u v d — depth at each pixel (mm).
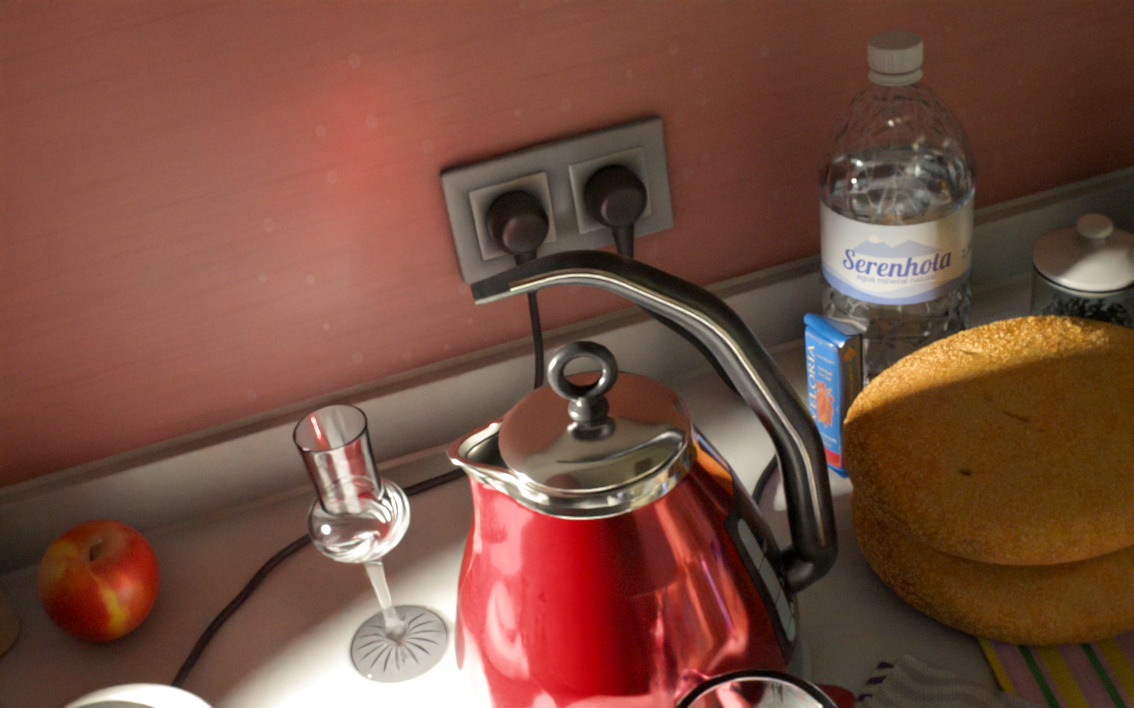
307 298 890
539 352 929
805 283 987
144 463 903
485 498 656
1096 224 891
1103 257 889
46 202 798
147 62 772
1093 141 1020
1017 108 980
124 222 821
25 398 865
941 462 723
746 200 953
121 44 761
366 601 849
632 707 642
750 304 982
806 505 676
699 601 638
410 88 831
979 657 741
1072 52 968
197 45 776
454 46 825
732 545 653
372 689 786
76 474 904
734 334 615
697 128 909
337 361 923
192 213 832
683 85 888
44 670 834
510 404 966
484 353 955
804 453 654
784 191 959
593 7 838
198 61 781
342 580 868
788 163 947
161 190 817
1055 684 713
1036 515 683
